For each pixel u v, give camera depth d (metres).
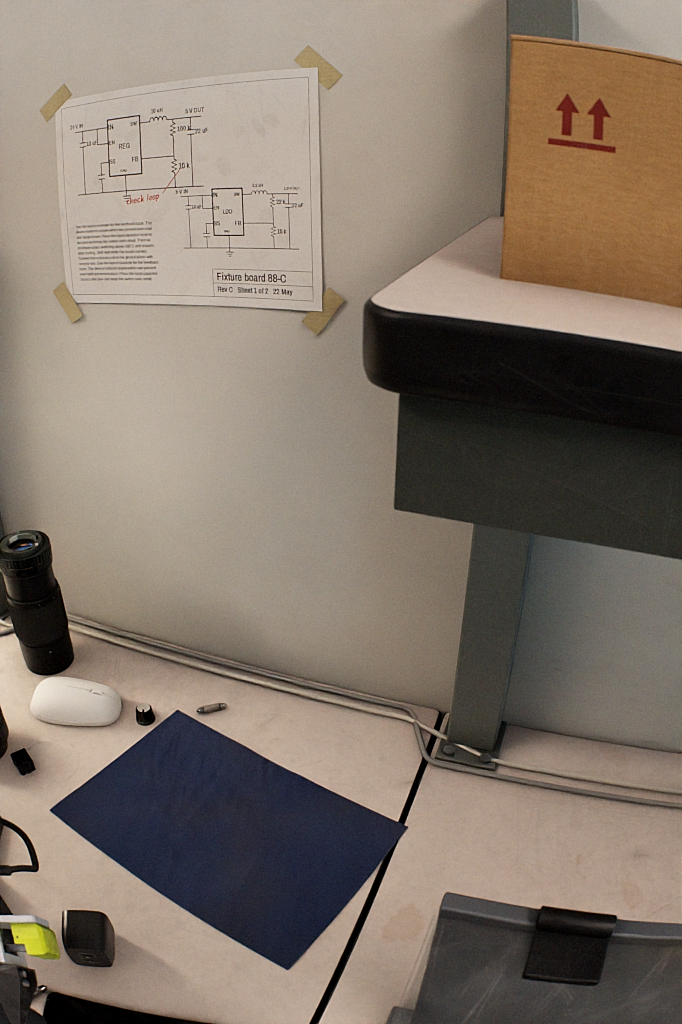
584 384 0.251
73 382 0.782
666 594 0.674
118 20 0.581
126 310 0.721
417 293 0.286
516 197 0.299
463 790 0.710
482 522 0.301
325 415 0.705
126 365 0.750
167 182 0.646
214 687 0.835
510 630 0.675
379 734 0.779
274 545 0.791
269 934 0.557
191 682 0.841
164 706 0.804
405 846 0.649
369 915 0.580
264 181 0.620
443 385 0.268
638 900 0.576
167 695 0.820
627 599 0.690
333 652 0.832
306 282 0.650
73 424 0.807
